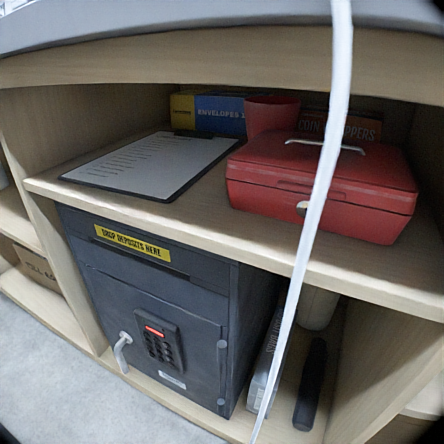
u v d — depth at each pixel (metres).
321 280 0.242
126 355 0.667
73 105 0.487
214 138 0.593
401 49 0.134
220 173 0.435
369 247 0.267
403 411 0.273
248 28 0.167
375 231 0.261
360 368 0.456
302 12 0.122
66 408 0.695
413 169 0.446
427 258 0.248
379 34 0.136
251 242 0.278
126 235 0.401
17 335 0.896
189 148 0.535
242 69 0.183
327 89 0.164
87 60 0.241
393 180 0.238
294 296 0.197
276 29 0.160
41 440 0.608
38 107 0.427
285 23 0.159
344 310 0.845
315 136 0.357
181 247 0.356
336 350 0.727
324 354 0.683
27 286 0.949
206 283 0.365
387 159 0.283
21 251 0.893
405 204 0.233
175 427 0.667
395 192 0.233
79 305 0.616
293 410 0.597
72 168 0.469
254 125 0.478
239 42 0.174
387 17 0.107
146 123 0.683
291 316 0.210
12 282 0.964
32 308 0.862
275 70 0.173
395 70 0.141
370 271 0.237
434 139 0.367
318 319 0.759
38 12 0.196
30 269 0.937
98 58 0.234
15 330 0.913
